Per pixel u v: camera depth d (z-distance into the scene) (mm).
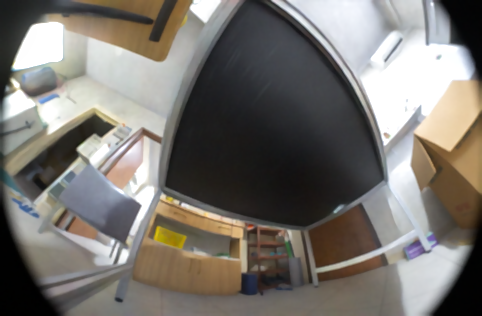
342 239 990
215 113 428
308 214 1014
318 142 495
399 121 728
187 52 1596
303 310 328
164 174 597
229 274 890
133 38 184
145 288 405
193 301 467
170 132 428
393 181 739
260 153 542
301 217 1053
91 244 581
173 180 698
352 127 432
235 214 946
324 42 221
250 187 705
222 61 314
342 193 796
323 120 427
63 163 1295
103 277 88
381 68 1056
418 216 364
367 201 948
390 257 421
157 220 1114
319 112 407
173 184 727
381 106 1075
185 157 568
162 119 2278
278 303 507
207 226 1179
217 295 702
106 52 1182
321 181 676
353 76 270
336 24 1094
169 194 738
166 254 743
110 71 1495
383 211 725
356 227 922
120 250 517
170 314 231
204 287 686
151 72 1738
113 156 1189
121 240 569
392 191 604
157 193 693
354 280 499
